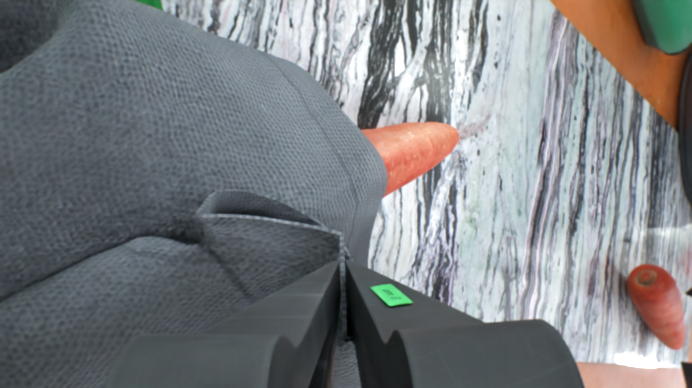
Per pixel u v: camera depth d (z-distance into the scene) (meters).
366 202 0.216
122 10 0.145
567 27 0.419
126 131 0.147
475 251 0.342
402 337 0.067
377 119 0.277
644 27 0.523
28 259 0.145
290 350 0.076
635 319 0.536
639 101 0.528
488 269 0.353
